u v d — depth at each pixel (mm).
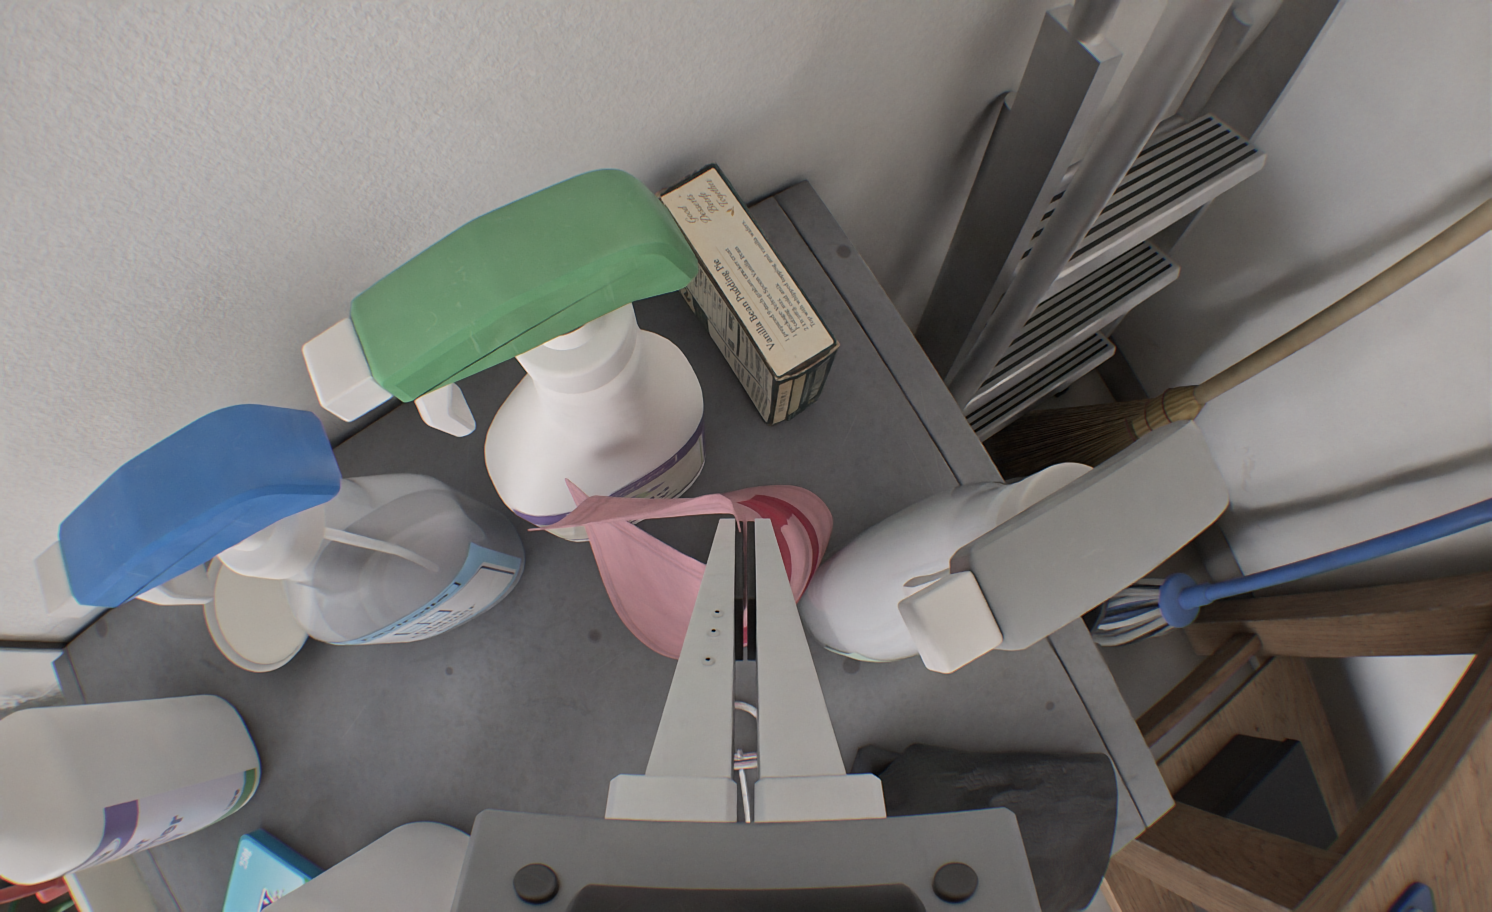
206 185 209
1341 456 849
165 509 157
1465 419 608
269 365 325
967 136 548
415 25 209
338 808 392
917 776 361
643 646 416
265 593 400
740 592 180
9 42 110
